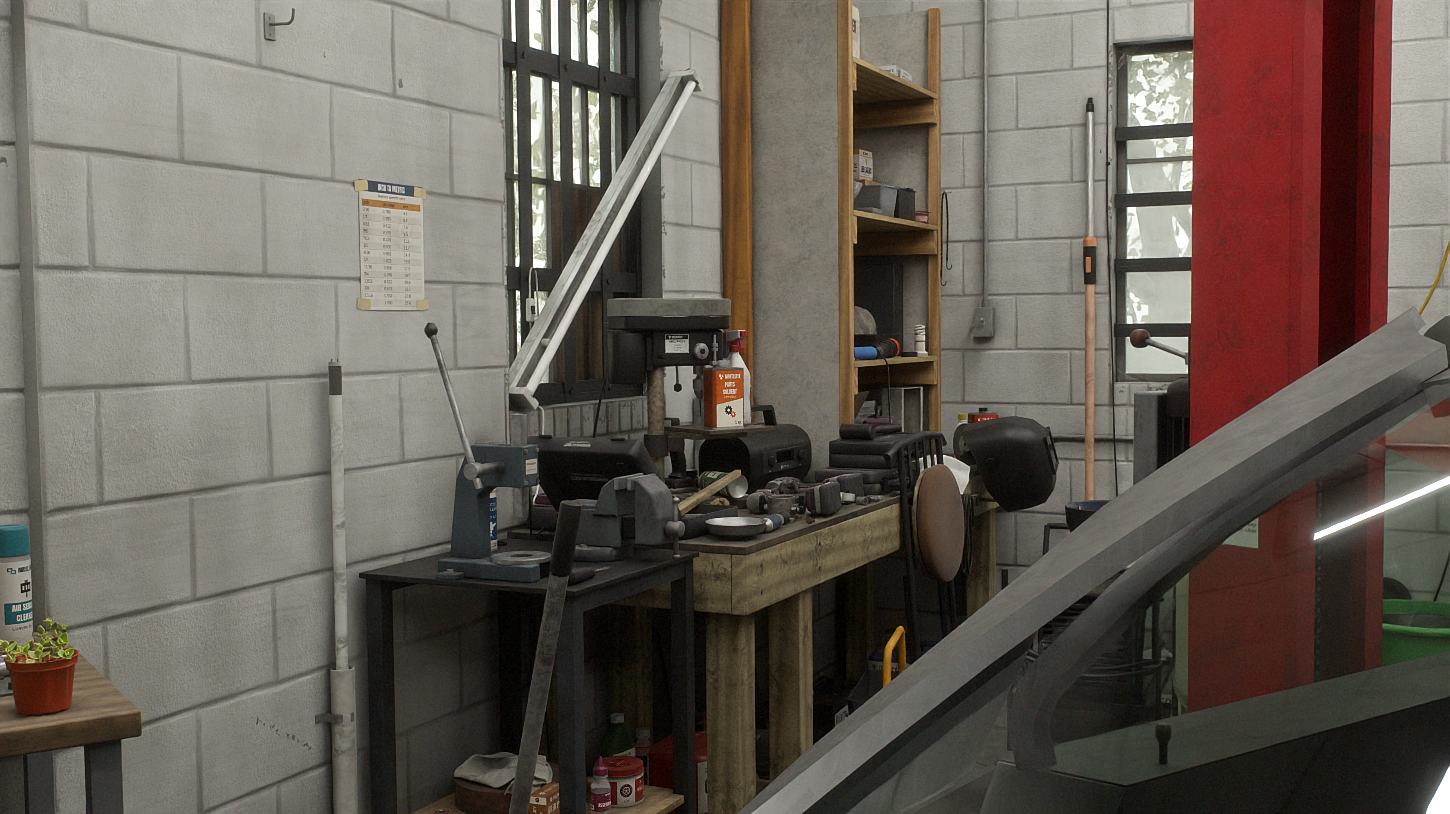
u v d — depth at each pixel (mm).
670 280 4342
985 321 5352
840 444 4352
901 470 4253
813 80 4570
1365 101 2486
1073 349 5267
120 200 2514
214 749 2731
